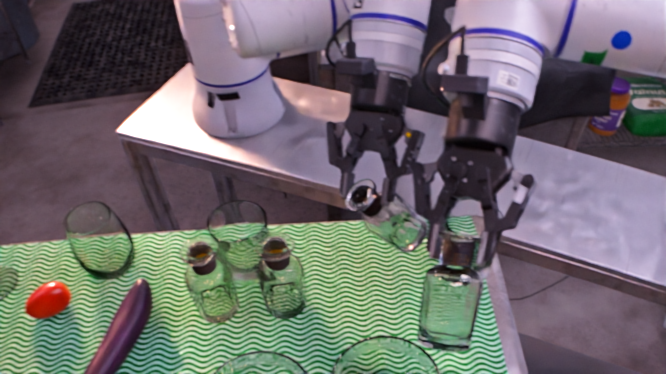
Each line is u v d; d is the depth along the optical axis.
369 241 0.895
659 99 2.124
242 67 1.025
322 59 1.324
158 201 1.322
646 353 1.860
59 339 0.795
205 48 0.981
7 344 0.790
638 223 1.017
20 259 0.877
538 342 1.577
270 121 1.139
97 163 2.357
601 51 0.531
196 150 1.116
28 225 2.163
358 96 0.687
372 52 0.651
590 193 1.057
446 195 0.588
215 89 1.056
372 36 0.644
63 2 3.208
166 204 1.356
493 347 0.792
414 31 0.650
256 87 1.077
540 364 1.540
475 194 0.581
